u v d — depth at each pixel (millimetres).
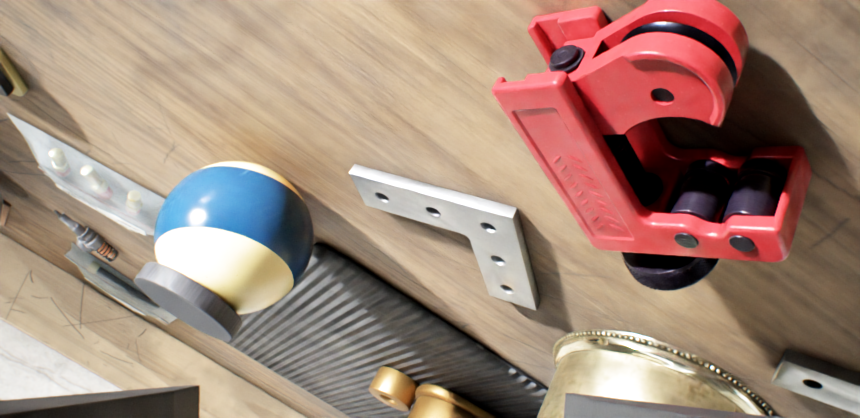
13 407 74
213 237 256
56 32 280
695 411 91
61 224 533
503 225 236
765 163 160
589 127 151
